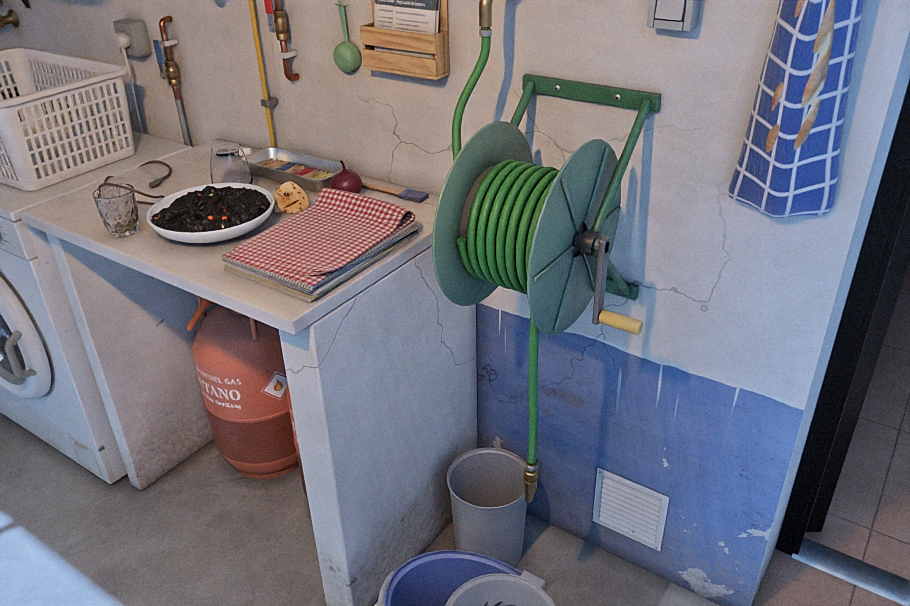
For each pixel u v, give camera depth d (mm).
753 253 1342
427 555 1590
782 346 1390
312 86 1774
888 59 1096
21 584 1867
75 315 1845
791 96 1103
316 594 1823
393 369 1561
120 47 2028
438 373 1723
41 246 1771
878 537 1932
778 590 1803
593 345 1641
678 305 1476
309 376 1377
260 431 2028
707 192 1340
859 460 2169
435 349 1681
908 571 1841
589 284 1391
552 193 1152
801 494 1792
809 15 1029
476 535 1782
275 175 1772
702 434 1582
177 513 2055
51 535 1999
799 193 1199
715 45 1222
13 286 1904
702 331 1472
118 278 1874
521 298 1698
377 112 1695
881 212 1416
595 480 1823
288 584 1849
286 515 2040
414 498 1797
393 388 1582
